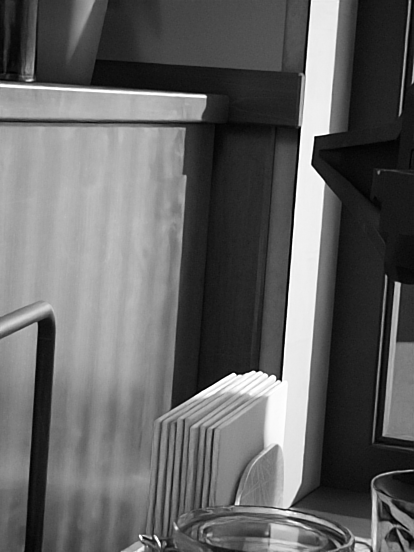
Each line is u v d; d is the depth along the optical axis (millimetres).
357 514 1726
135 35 1704
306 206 1682
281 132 1658
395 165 523
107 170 1397
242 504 861
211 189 1683
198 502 828
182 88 1665
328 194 1753
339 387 1823
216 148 1678
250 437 890
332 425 1829
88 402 1411
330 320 1812
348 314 1812
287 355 1675
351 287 1808
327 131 1724
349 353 1815
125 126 1423
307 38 1648
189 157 1574
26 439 1305
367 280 1801
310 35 1633
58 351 1343
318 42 1661
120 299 1453
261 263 1671
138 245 1478
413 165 478
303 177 1662
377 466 1814
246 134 1665
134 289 1480
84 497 1424
